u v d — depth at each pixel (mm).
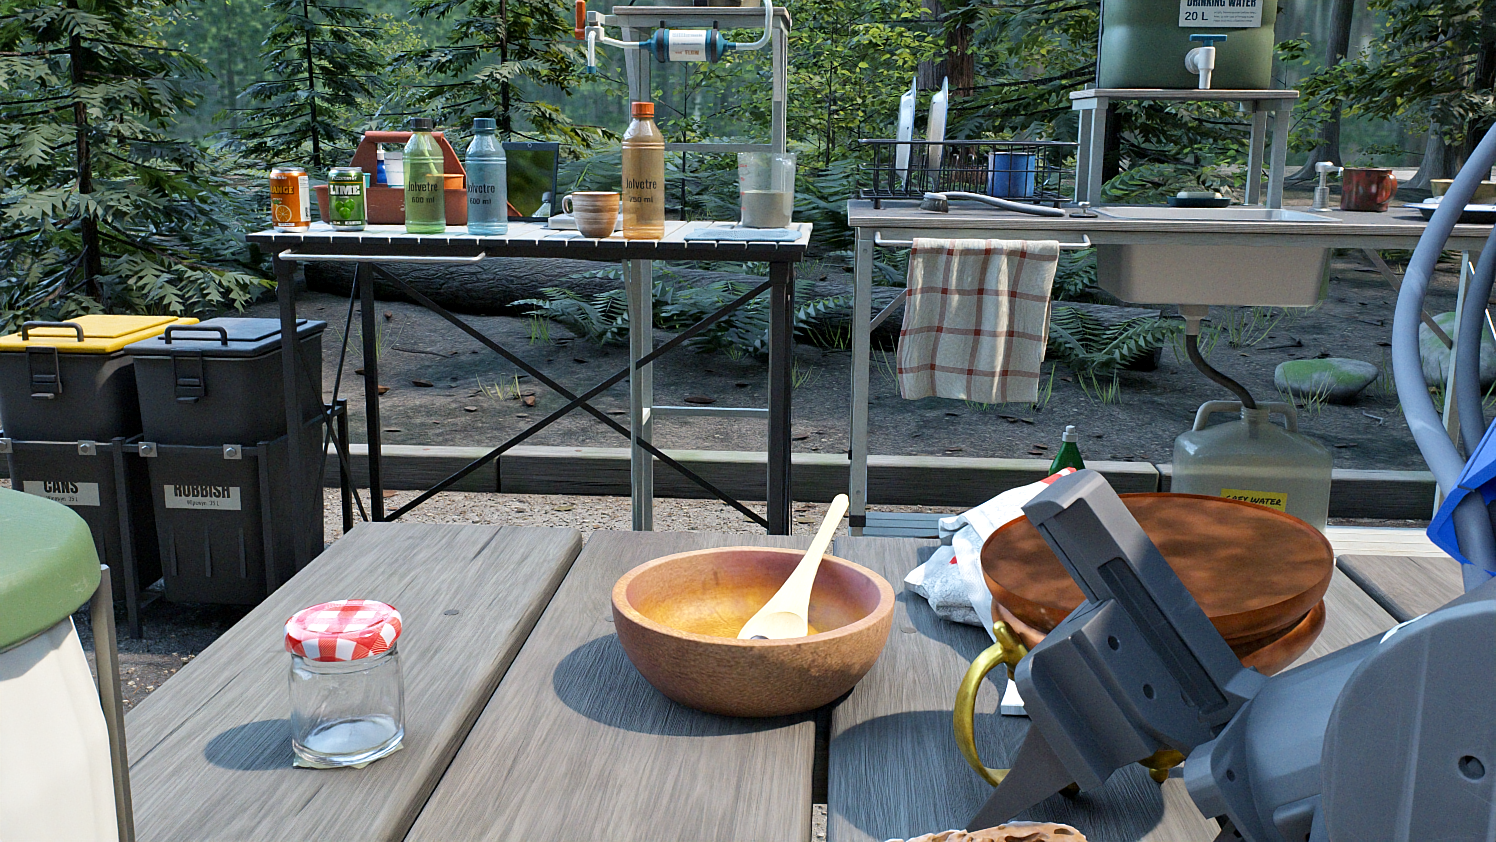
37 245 5546
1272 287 2273
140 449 2508
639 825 485
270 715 571
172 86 5556
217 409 2514
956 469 3537
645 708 582
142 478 2654
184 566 2597
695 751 543
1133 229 2230
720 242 2295
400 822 495
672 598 650
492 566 765
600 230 2356
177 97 5966
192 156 5802
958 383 2245
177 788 508
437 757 541
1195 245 2261
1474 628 161
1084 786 276
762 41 2562
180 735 552
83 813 288
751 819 490
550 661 632
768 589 666
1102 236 2240
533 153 2709
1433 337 5145
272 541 2529
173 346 2493
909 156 2477
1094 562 286
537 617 717
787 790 512
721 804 501
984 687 608
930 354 2253
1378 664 171
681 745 548
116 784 310
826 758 644
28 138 5134
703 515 3452
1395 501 3477
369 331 2829
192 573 2600
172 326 2510
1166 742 272
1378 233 2204
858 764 533
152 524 2704
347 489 2918
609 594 722
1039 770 307
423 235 2374
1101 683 272
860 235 2267
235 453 2492
